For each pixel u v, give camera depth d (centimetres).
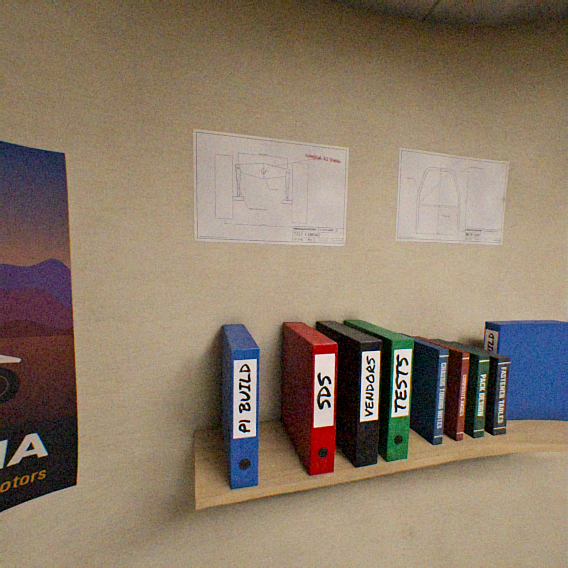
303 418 72.4
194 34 78.4
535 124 108.8
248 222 85.9
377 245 97.2
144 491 84.8
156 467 85.1
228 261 85.4
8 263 72.3
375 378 70.9
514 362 93.1
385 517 107.2
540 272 116.3
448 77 98.6
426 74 96.5
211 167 82.1
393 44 92.8
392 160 96.0
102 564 84.0
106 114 74.8
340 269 94.6
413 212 99.5
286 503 96.6
